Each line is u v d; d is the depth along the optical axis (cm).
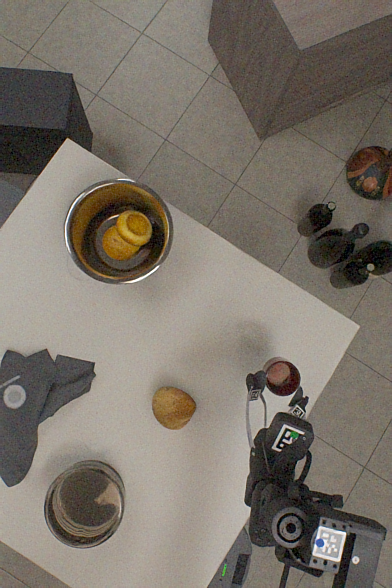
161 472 93.9
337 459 169.2
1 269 96.8
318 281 176.8
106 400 94.9
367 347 174.8
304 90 157.7
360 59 154.1
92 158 100.9
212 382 96.7
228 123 182.2
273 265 176.4
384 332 175.9
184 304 98.3
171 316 97.8
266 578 162.7
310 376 98.1
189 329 97.7
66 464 93.0
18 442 92.4
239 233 177.1
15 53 180.3
